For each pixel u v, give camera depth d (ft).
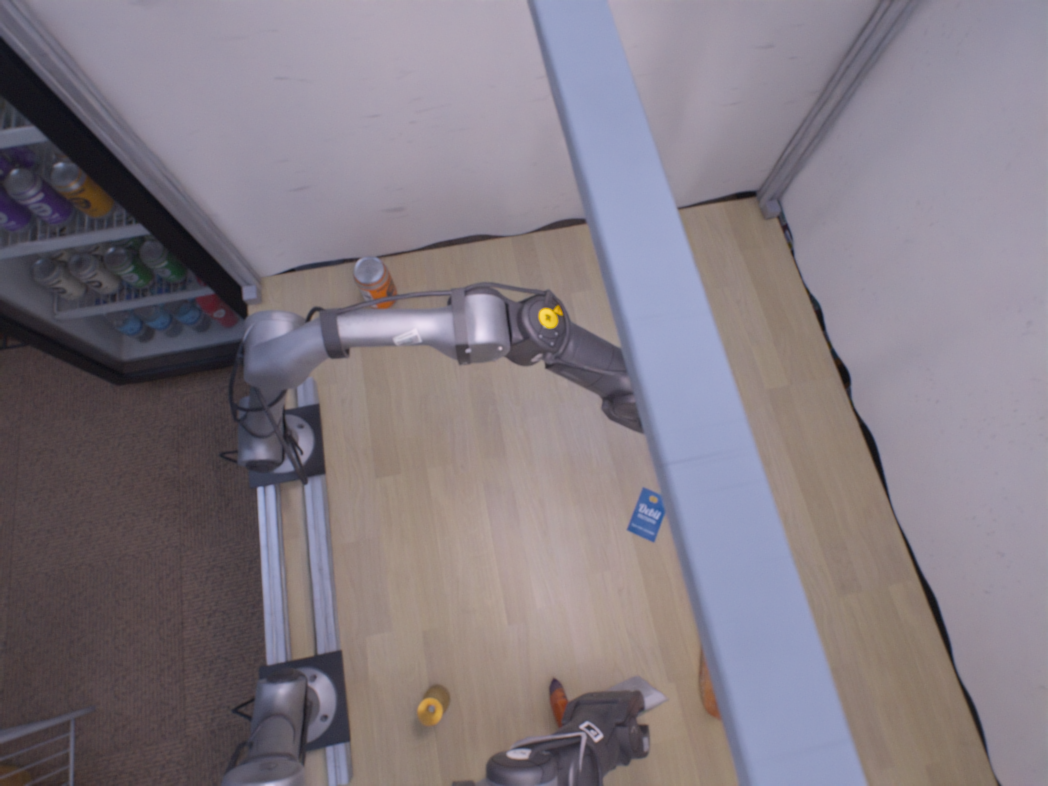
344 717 2.890
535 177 3.421
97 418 5.974
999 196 2.408
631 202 0.787
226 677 5.223
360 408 3.533
